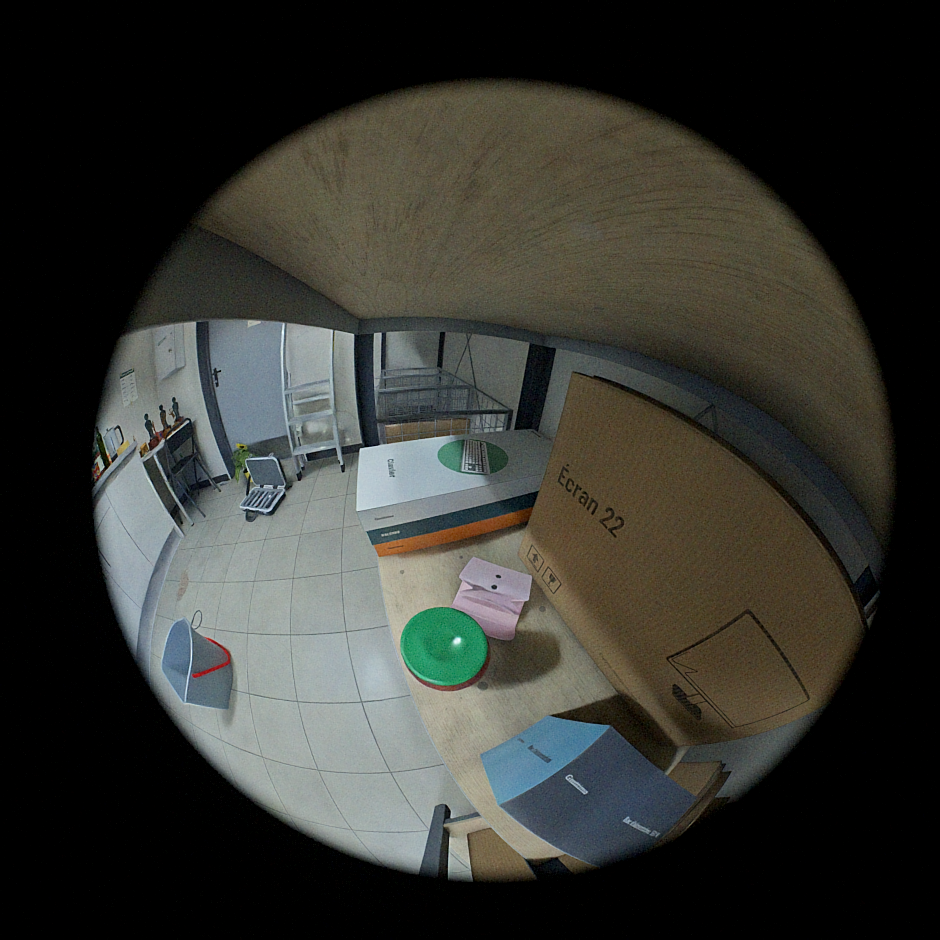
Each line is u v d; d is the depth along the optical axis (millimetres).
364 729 265
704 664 82
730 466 89
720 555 97
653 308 83
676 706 86
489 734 137
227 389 689
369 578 797
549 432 594
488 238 54
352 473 1384
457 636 144
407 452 410
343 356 1139
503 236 52
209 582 317
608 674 201
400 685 460
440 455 416
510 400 747
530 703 180
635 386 330
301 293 64
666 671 120
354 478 1342
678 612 127
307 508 1020
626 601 188
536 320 282
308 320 89
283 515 914
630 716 136
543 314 223
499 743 125
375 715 329
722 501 97
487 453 447
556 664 233
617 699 169
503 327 431
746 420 143
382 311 241
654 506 157
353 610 652
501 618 294
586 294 108
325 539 891
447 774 190
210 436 656
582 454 230
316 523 954
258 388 914
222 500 759
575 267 70
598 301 115
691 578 120
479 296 174
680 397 253
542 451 492
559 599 302
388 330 332
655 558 157
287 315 59
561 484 269
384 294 146
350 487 1260
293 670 325
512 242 57
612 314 135
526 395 629
